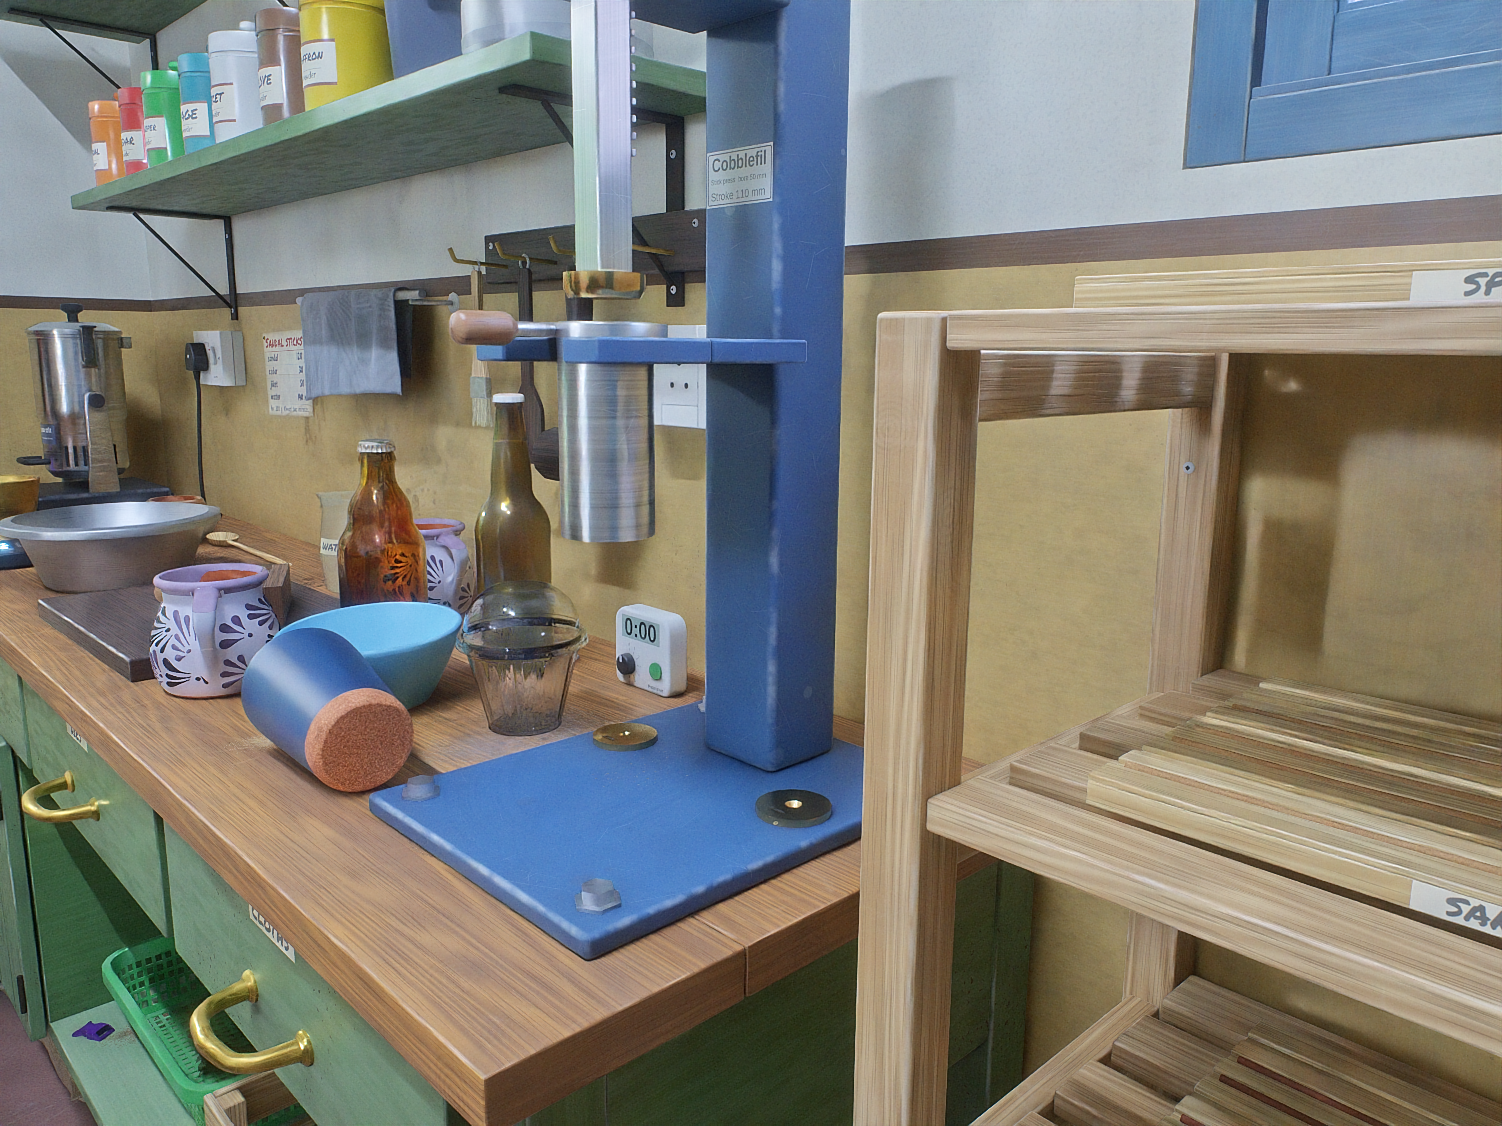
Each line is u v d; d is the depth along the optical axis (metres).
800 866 0.637
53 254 1.954
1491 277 0.334
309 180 1.340
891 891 0.477
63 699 0.947
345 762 0.717
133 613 1.124
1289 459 0.623
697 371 0.924
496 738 0.839
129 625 1.076
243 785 0.746
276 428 1.701
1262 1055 0.590
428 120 0.974
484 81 0.827
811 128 0.676
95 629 1.060
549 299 1.129
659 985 0.517
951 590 0.455
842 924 0.604
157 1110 1.230
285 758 0.795
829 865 0.638
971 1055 0.771
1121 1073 0.657
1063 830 0.432
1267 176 0.613
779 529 0.706
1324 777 0.452
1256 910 0.371
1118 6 0.662
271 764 0.783
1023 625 0.764
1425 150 0.557
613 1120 0.522
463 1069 0.463
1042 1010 0.792
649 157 0.989
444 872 0.626
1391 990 0.337
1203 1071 0.598
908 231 0.794
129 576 1.305
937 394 0.430
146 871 0.856
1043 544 0.745
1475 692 0.570
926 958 0.481
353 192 1.417
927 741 0.458
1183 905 0.383
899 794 0.467
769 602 0.715
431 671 0.895
